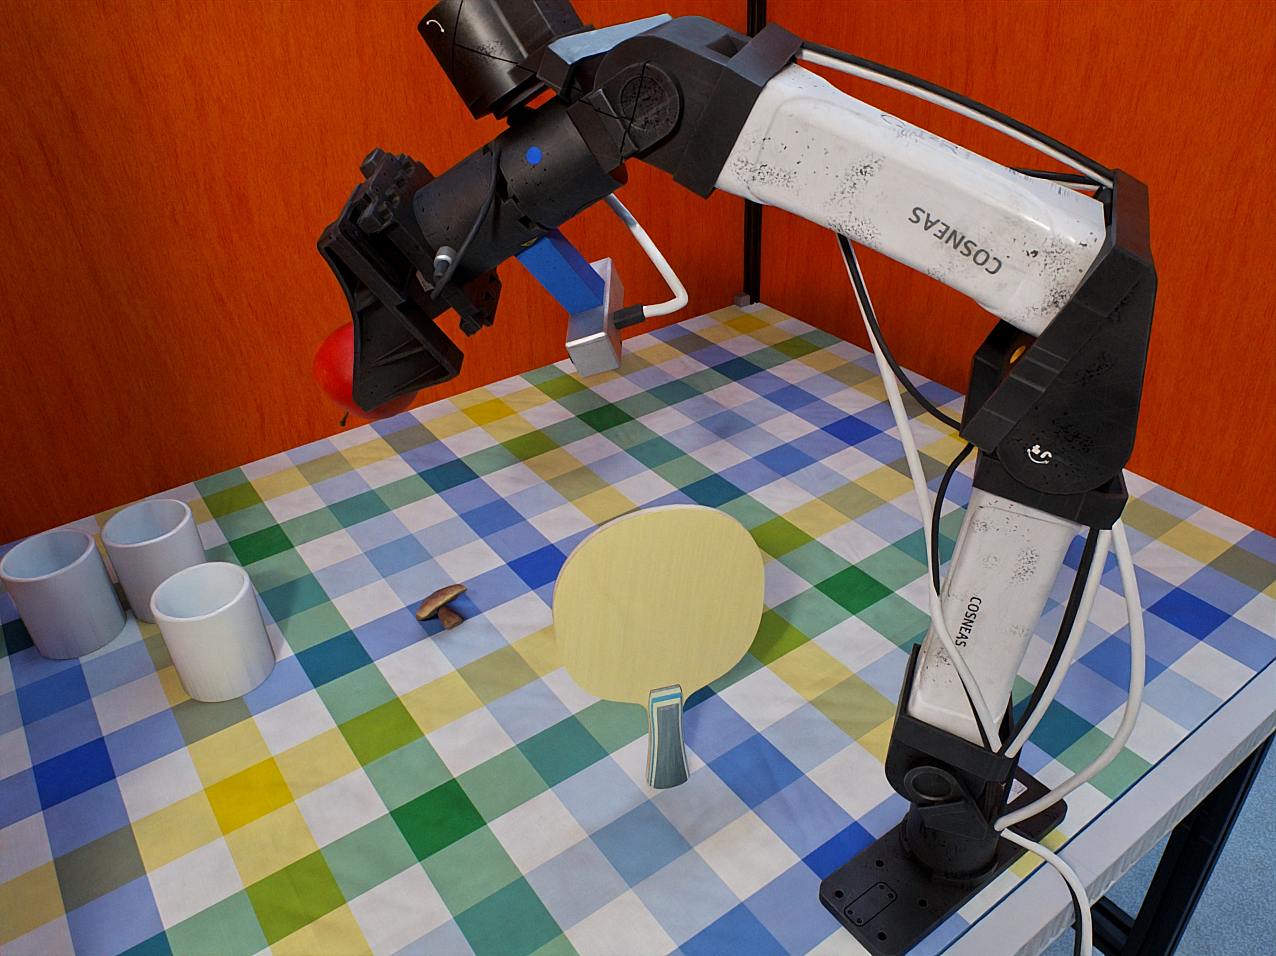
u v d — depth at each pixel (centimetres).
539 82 48.4
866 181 44.7
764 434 121.6
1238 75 88.3
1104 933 133.4
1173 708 81.1
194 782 77.3
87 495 109.0
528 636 91.1
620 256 139.4
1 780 77.7
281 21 100.4
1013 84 107.4
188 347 108.9
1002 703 58.0
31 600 85.8
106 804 75.5
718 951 64.2
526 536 104.6
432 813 74.3
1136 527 103.0
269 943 65.3
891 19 117.6
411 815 74.2
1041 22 102.2
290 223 109.8
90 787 77.0
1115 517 47.4
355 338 53.4
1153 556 98.7
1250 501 101.5
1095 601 93.1
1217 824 111.7
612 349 54.4
